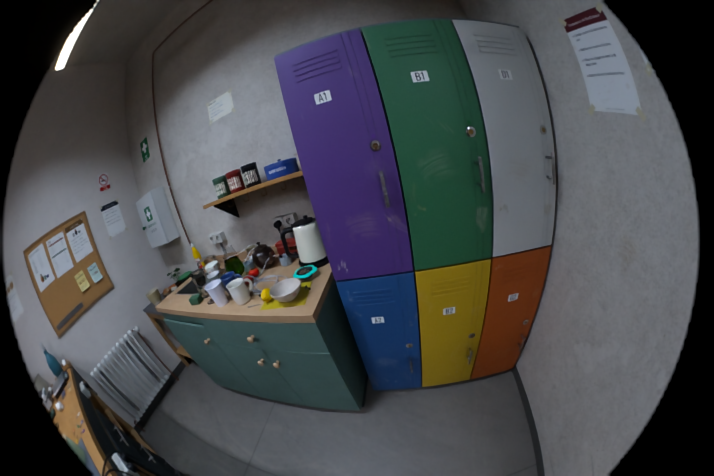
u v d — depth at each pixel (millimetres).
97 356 651
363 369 1198
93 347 645
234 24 742
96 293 827
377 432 906
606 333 275
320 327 750
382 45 463
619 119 148
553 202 550
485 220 633
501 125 500
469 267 709
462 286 745
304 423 1029
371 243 732
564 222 532
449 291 760
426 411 956
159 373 1227
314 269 938
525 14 248
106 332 833
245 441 881
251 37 794
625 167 186
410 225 685
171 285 1628
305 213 1207
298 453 821
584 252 428
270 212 1238
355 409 995
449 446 698
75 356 417
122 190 1184
